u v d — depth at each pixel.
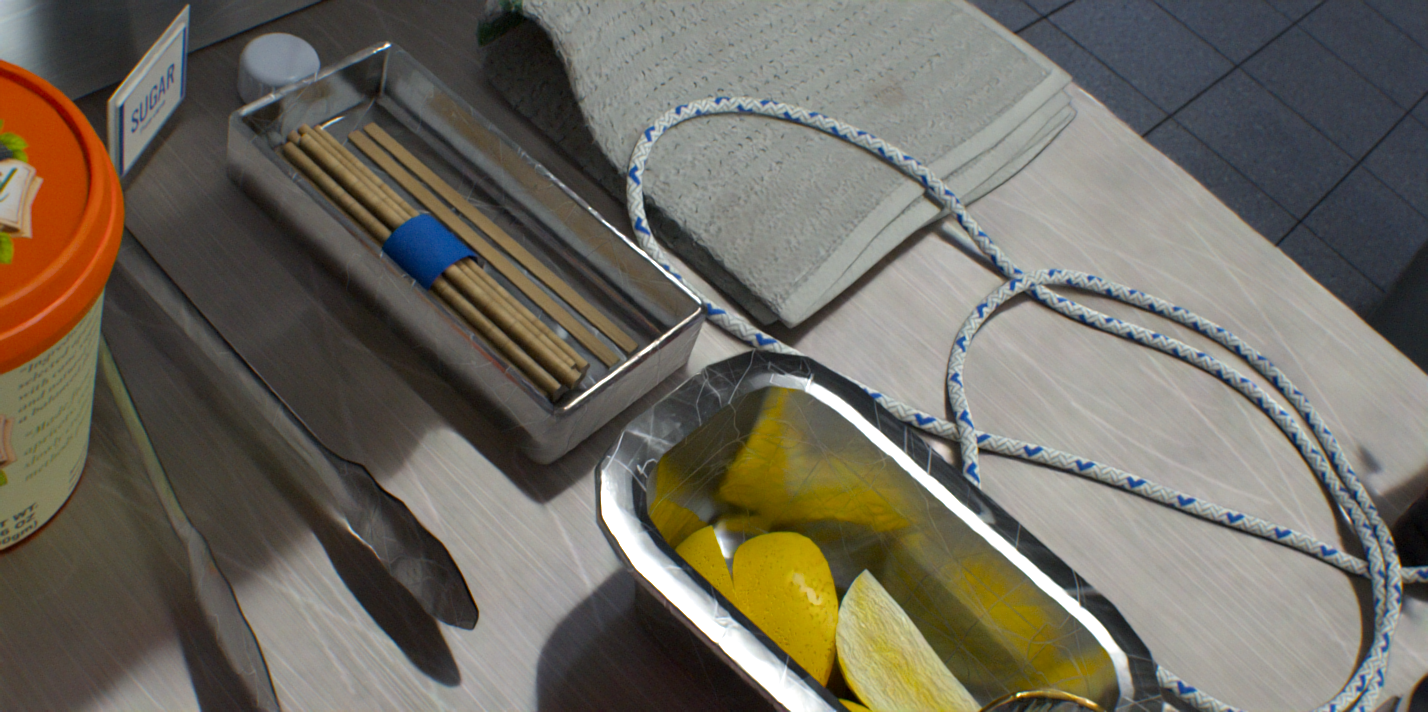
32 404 0.391
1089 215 0.679
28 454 0.407
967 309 0.617
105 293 0.506
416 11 0.642
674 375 0.553
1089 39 2.474
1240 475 0.601
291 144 0.549
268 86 0.570
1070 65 2.408
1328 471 0.607
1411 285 1.813
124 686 0.422
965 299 0.621
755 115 0.639
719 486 0.497
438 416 0.513
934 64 0.696
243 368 0.484
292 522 0.472
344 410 0.504
